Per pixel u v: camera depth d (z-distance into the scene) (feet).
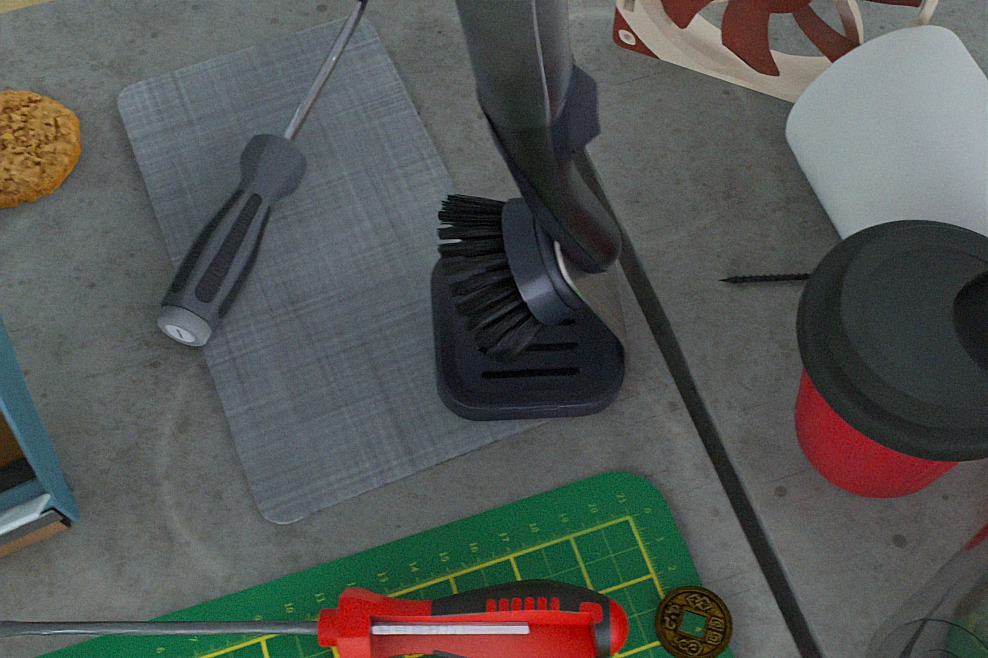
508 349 1.518
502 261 1.472
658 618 1.503
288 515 1.580
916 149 1.557
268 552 1.565
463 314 1.453
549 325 1.510
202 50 1.983
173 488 1.609
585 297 1.472
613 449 1.632
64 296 1.755
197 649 1.495
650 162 1.866
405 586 1.532
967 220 1.500
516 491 1.603
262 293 1.746
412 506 1.594
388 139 1.880
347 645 1.414
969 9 2.015
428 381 1.675
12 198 1.824
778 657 1.494
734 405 1.663
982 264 1.370
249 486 1.609
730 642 1.504
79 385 1.684
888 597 1.530
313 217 1.810
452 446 1.627
